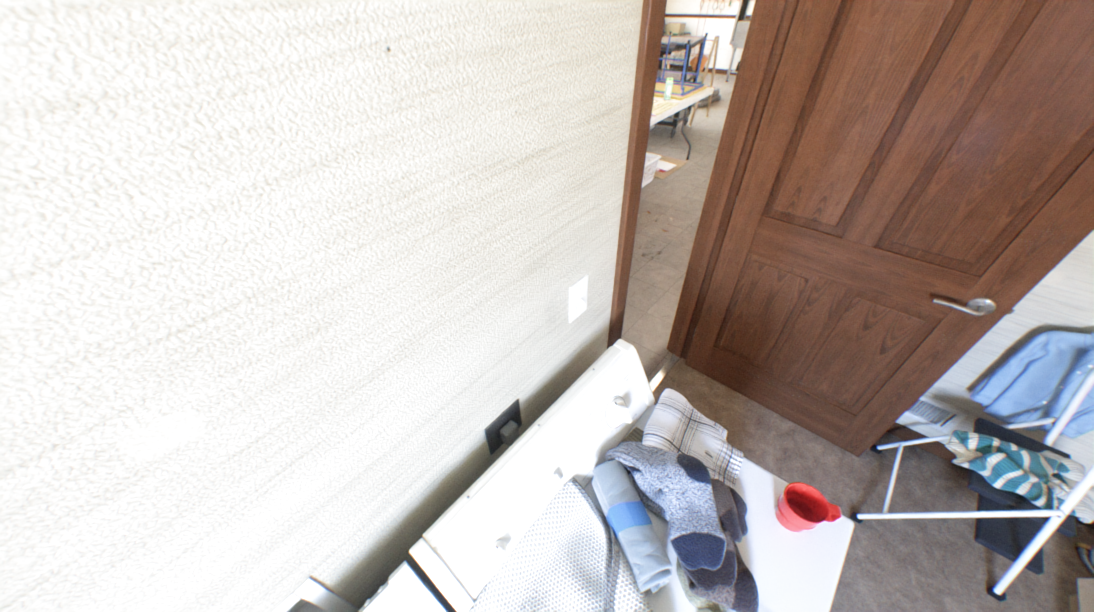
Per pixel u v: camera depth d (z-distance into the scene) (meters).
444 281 0.607
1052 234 1.101
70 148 0.279
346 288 0.487
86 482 0.370
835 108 1.284
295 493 0.564
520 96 0.564
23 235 0.280
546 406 1.108
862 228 1.400
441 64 0.456
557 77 0.602
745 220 1.671
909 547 1.612
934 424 1.808
